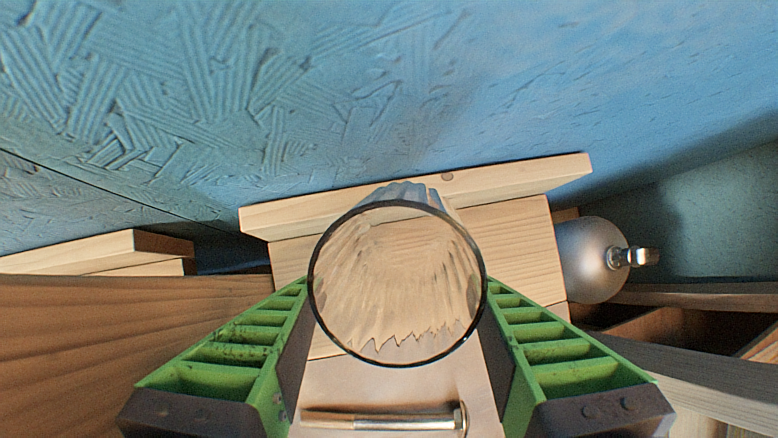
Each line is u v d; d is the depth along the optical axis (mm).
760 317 526
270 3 77
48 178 131
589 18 102
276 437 91
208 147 153
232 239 449
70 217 197
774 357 374
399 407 343
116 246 252
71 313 76
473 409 349
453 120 184
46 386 59
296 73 112
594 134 258
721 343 638
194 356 99
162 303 131
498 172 291
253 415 78
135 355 103
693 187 768
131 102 100
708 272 744
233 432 71
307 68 111
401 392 345
